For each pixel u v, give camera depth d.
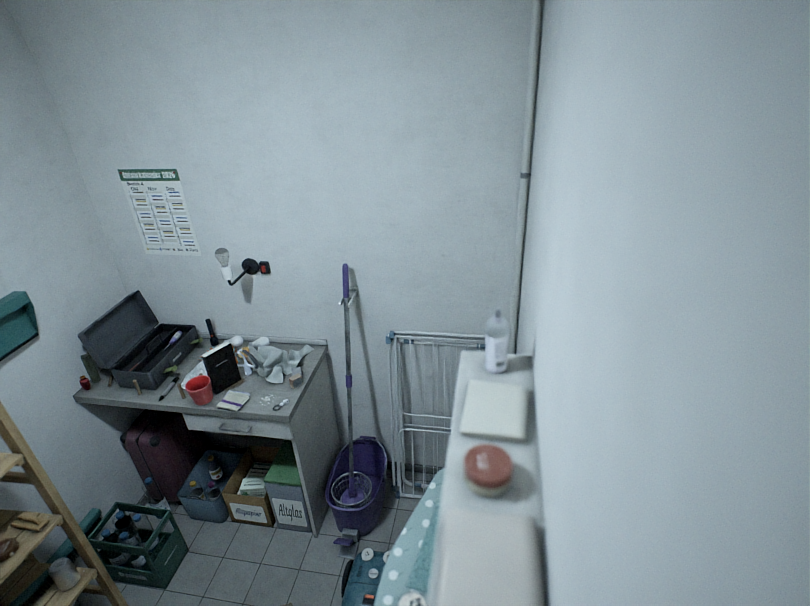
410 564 1.495
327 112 1.931
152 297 2.579
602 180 0.560
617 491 0.431
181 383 2.317
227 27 1.836
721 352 0.247
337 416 2.789
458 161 1.936
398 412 2.689
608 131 0.541
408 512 2.665
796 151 0.193
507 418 1.166
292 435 2.174
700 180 0.283
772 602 0.199
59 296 2.189
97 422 2.437
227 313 2.544
